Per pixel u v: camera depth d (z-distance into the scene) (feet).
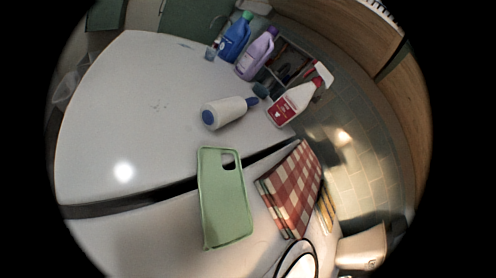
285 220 0.466
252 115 1.049
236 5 1.967
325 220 0.707
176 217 0.319
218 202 0.432
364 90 0.842
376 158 0.787
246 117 0.968
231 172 0.559
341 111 1.146
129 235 0.177
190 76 0.852
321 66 0.730
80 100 0.215
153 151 0.405
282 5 1.004
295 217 0.481
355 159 1.033
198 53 1.248
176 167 0.433
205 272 0.223
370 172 0.845
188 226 0.321
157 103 0.536
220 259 0.287
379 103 0.707
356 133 1.013
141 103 0.472
